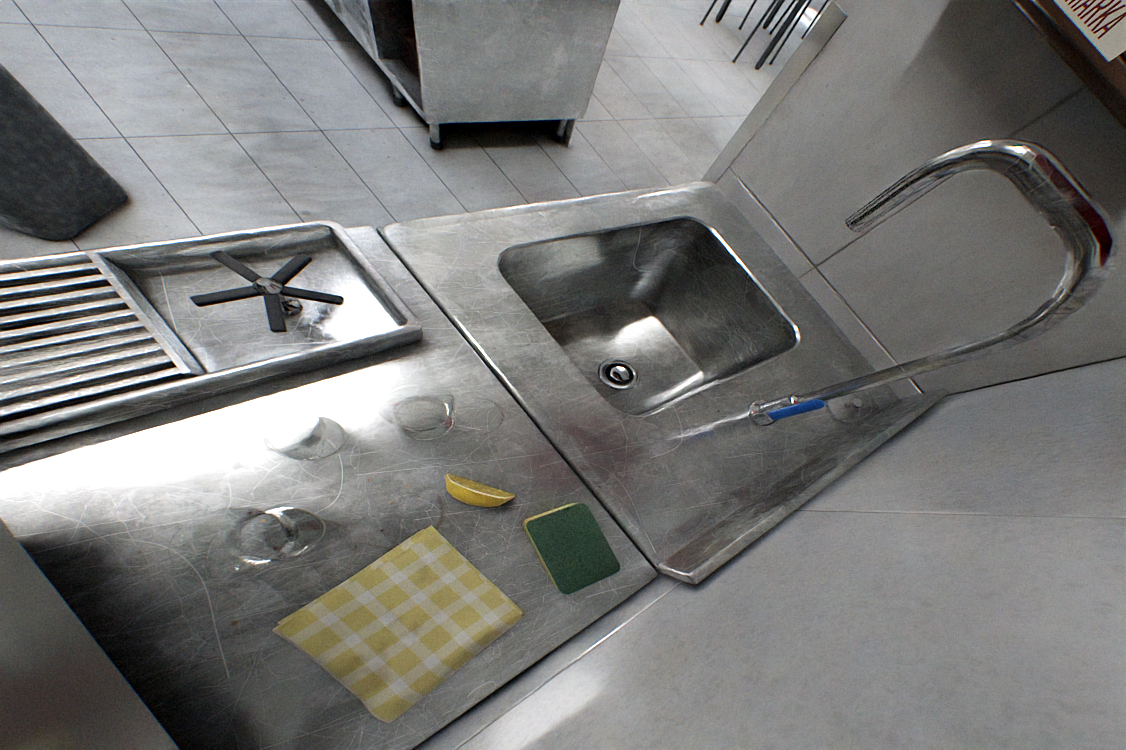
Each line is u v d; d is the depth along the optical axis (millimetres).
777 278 590
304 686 273
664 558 391
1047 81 347
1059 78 342
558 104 1531
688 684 232
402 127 1499
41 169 908
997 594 196
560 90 1476
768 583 299
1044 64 343
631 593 369
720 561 344
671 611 324
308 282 352
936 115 409
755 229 627
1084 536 206
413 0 1037
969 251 453
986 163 225
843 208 520
